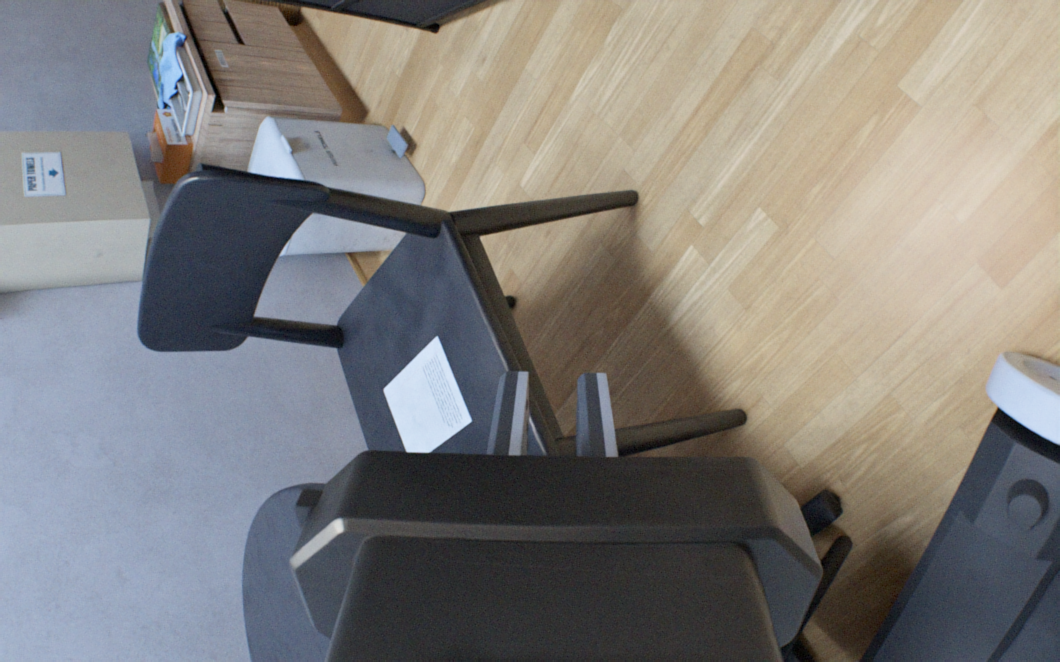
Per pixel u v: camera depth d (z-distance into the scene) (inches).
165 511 40.34
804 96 36.15
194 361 49.55
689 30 41.04
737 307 41.31
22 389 39.81
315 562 5.25
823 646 38.67
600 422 7.04
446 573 4.72
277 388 52.13
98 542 36.41
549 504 5.23
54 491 36.80
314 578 5.37
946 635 26.28
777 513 5.17
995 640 24.56
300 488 23.06
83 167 47.30
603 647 4.16
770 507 5.16
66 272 46.10
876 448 35.47
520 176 54.11
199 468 43.82
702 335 43.45
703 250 42.63
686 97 41.99
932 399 32.85
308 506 5.83
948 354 31.99
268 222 31.06
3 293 43.50
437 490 5.36
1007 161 28.50
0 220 39.66
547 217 39.17
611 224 47.91
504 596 4.54
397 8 53.38
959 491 26.07
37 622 31.12
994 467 24.13
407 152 65.39
